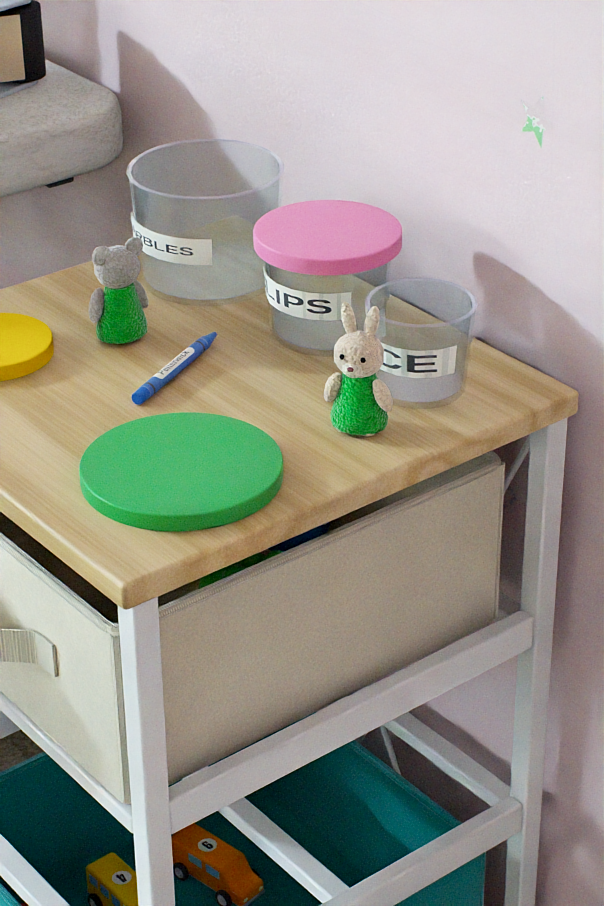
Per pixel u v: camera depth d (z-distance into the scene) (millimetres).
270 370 1139
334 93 1237
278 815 1495
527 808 1270
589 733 1243
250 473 1017
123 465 1026
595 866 1286
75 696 1064
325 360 1149
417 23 1151
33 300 1224
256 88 1304
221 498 996
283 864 1248
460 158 1159
